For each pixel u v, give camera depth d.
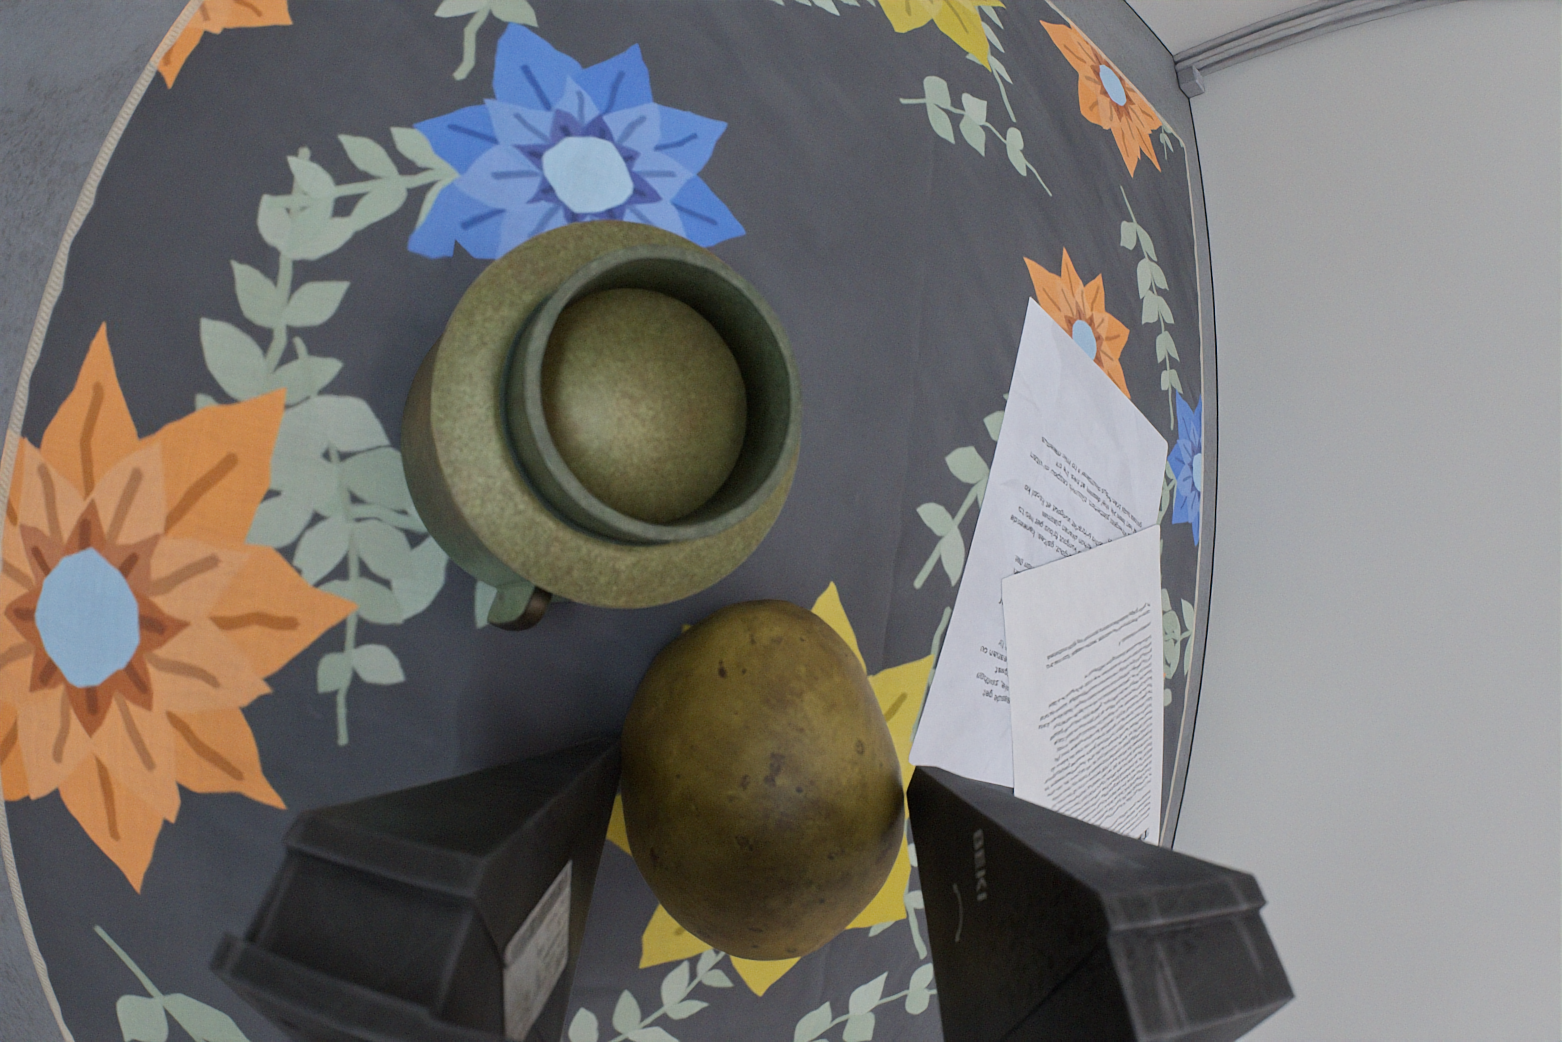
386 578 0.149
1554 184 0.191
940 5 0.272
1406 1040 0.189
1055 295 0.302
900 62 0.253
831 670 0.147
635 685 0.184
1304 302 0.365
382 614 0.148
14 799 0.081
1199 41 0.420
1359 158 0.326
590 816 0.120
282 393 0.135
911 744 0.241
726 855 0.130
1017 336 0.283
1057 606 0.291
